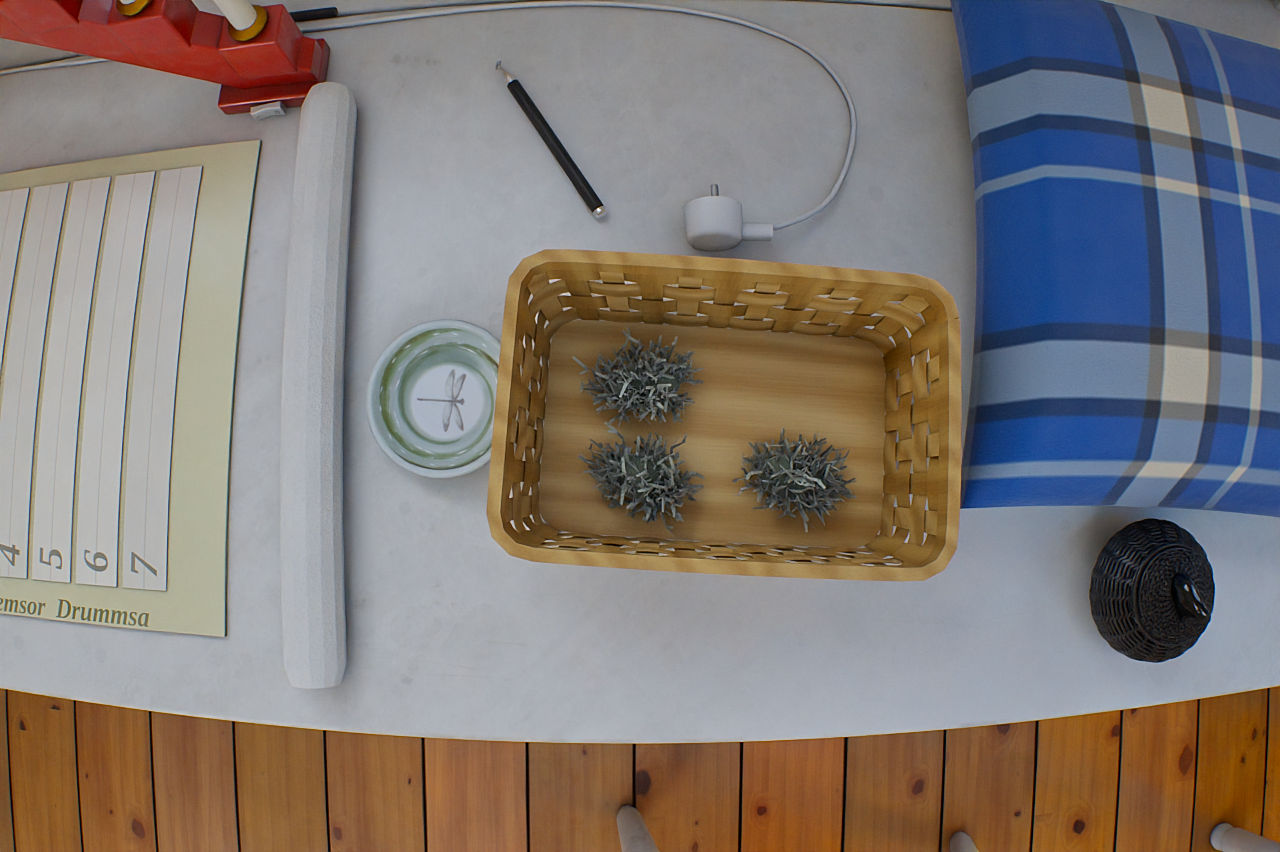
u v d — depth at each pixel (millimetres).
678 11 529
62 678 475
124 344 503
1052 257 397
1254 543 460
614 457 469
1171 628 395
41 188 526
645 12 532
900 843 866
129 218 518
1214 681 447
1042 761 873
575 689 465
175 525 484
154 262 512
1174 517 465
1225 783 852
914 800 873
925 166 508
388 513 485
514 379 414
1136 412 378
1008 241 422
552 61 529
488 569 478
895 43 523
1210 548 461
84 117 540
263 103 520
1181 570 398
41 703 924
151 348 502
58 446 494
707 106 519
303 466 453
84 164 529
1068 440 386
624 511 477
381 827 891
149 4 420
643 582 474
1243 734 861
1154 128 395
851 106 512
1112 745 870
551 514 478
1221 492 396
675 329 492
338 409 473
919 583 467
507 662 469
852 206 505
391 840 888
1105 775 865
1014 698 453
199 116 534
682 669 465
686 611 470
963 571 467
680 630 468
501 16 536
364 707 467
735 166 512
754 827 877
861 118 515
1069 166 401
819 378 484
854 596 468
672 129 517
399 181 519
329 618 446
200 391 497
